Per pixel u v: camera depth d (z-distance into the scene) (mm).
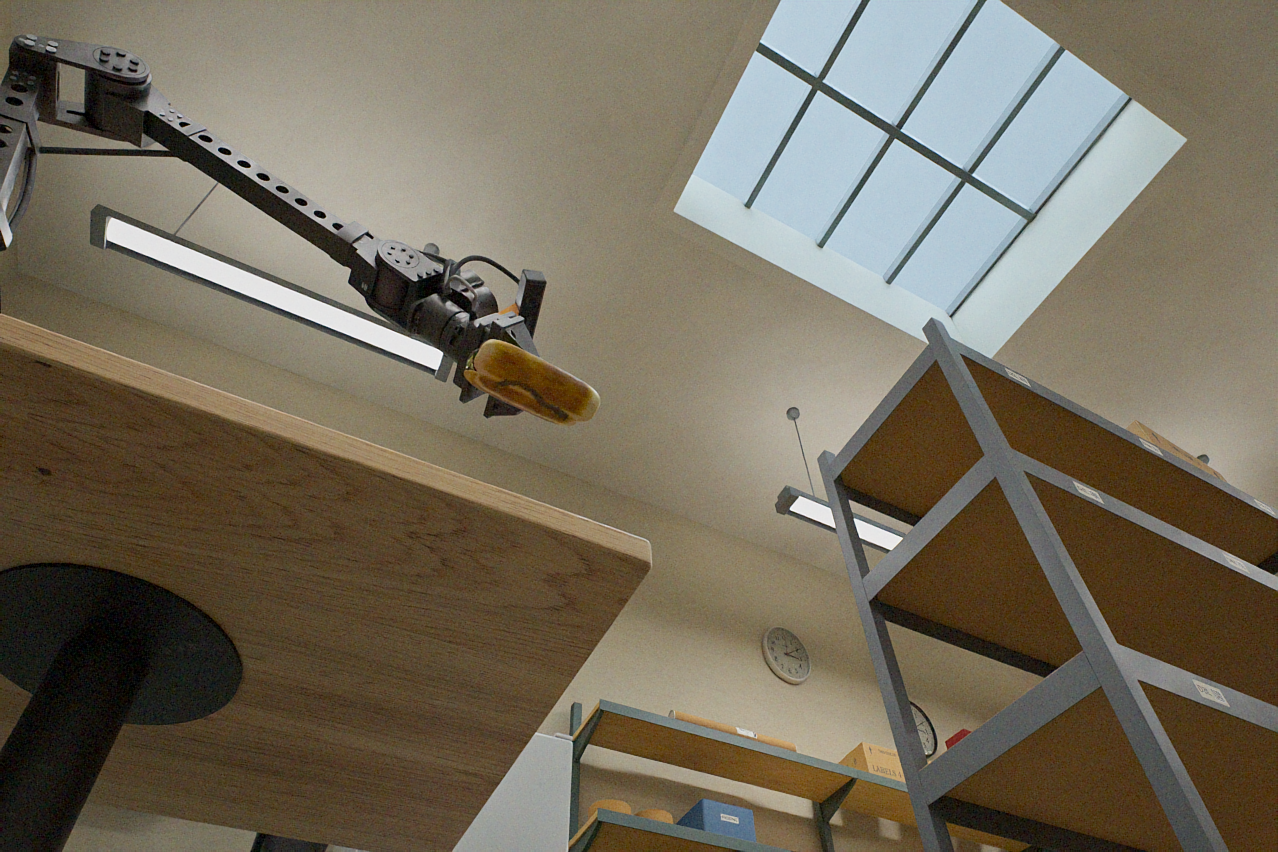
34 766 564
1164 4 2809
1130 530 1593
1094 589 1712
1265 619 1803
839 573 4764
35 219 3171
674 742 3093
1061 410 1840
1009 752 1324
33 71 871
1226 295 3594
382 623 662
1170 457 1923
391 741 782
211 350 3537
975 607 1740
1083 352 3770
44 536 581
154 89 961
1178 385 3919
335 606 645
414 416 3877
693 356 3705
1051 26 2814
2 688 700
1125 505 1546
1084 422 1866
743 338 3650
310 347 3601
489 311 1005
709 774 3267
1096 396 3946
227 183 953
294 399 3583
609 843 2752
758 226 3584
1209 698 1175
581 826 2917
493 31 2786
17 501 558
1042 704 1192
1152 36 2876
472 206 3195
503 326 881
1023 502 1340
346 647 681
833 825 3498
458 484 581
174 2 2698
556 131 3014
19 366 486
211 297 3421
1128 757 1348
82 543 587
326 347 3603
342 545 599
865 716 4064
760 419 3967
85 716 602
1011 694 4841
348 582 626
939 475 1962
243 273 2616
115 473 544
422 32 2781
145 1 2693
